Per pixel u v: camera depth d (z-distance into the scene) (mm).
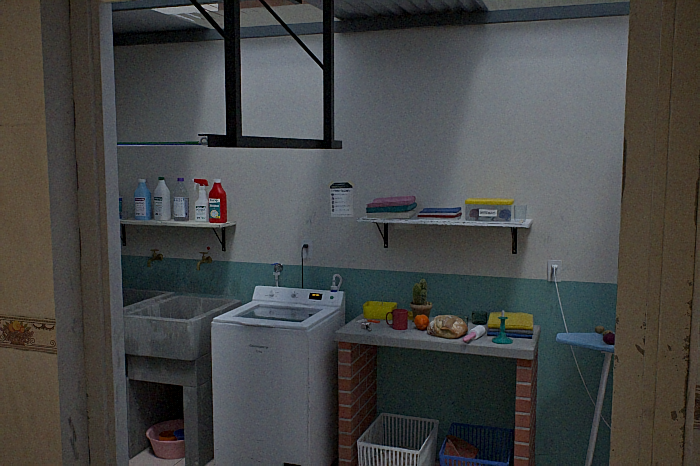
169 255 4432
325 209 4043
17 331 1101
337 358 3861
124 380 1185
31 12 1026
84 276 1120
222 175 4243
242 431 3635
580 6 3407
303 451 3528
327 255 4070
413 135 3824
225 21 1718
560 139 3571
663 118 824
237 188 4219
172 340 3777
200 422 3857
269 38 4044
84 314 1128
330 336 3741
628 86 890
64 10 1066
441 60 3729
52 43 1045
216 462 3709
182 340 3756
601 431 3660
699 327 772
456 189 3777
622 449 939
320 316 3668
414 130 3819
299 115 4034
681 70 804
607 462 3667
